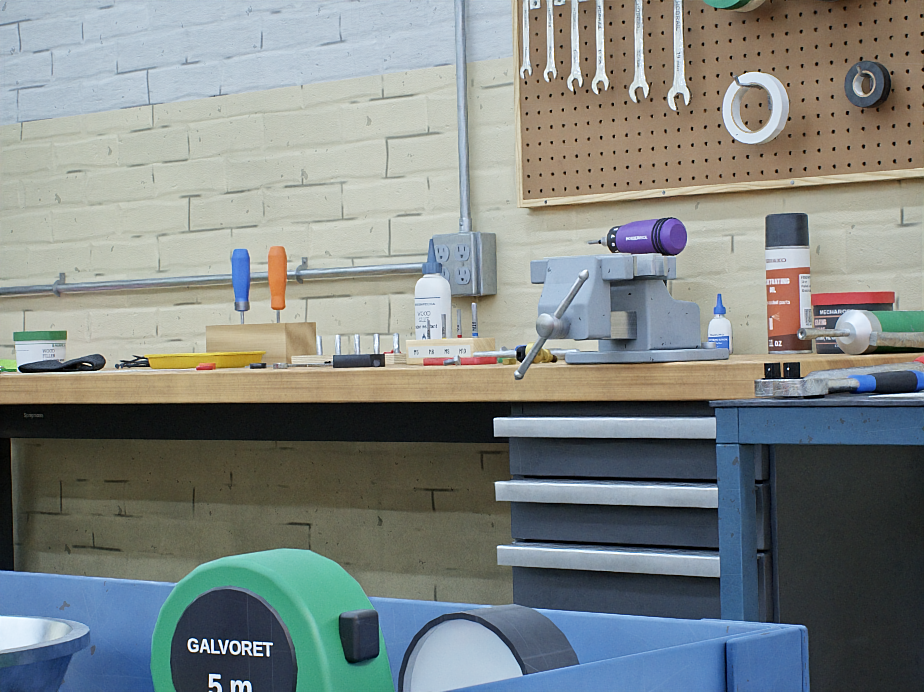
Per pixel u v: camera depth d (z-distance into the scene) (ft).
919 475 9.642
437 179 13.078
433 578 13.156
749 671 2.272
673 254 11.664
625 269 8.831
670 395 8.978
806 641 2.347
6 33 15.637
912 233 11.068
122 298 14.897
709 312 11.858
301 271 13.693
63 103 15.252
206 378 10.733
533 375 9.432
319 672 2.433
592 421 9.238
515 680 2.038
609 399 9.178
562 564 9.354
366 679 2.486
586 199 12.256
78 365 12.566
